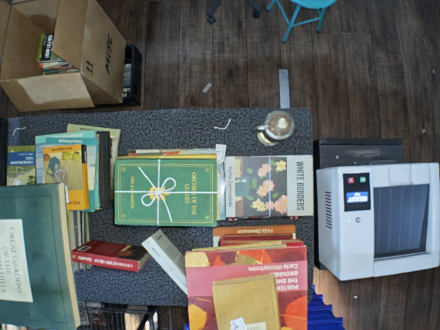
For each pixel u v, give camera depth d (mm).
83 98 1208
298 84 1829
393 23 1854
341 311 1757
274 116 852
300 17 1852
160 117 1061
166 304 1028
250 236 906
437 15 1861
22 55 1246
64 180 818
